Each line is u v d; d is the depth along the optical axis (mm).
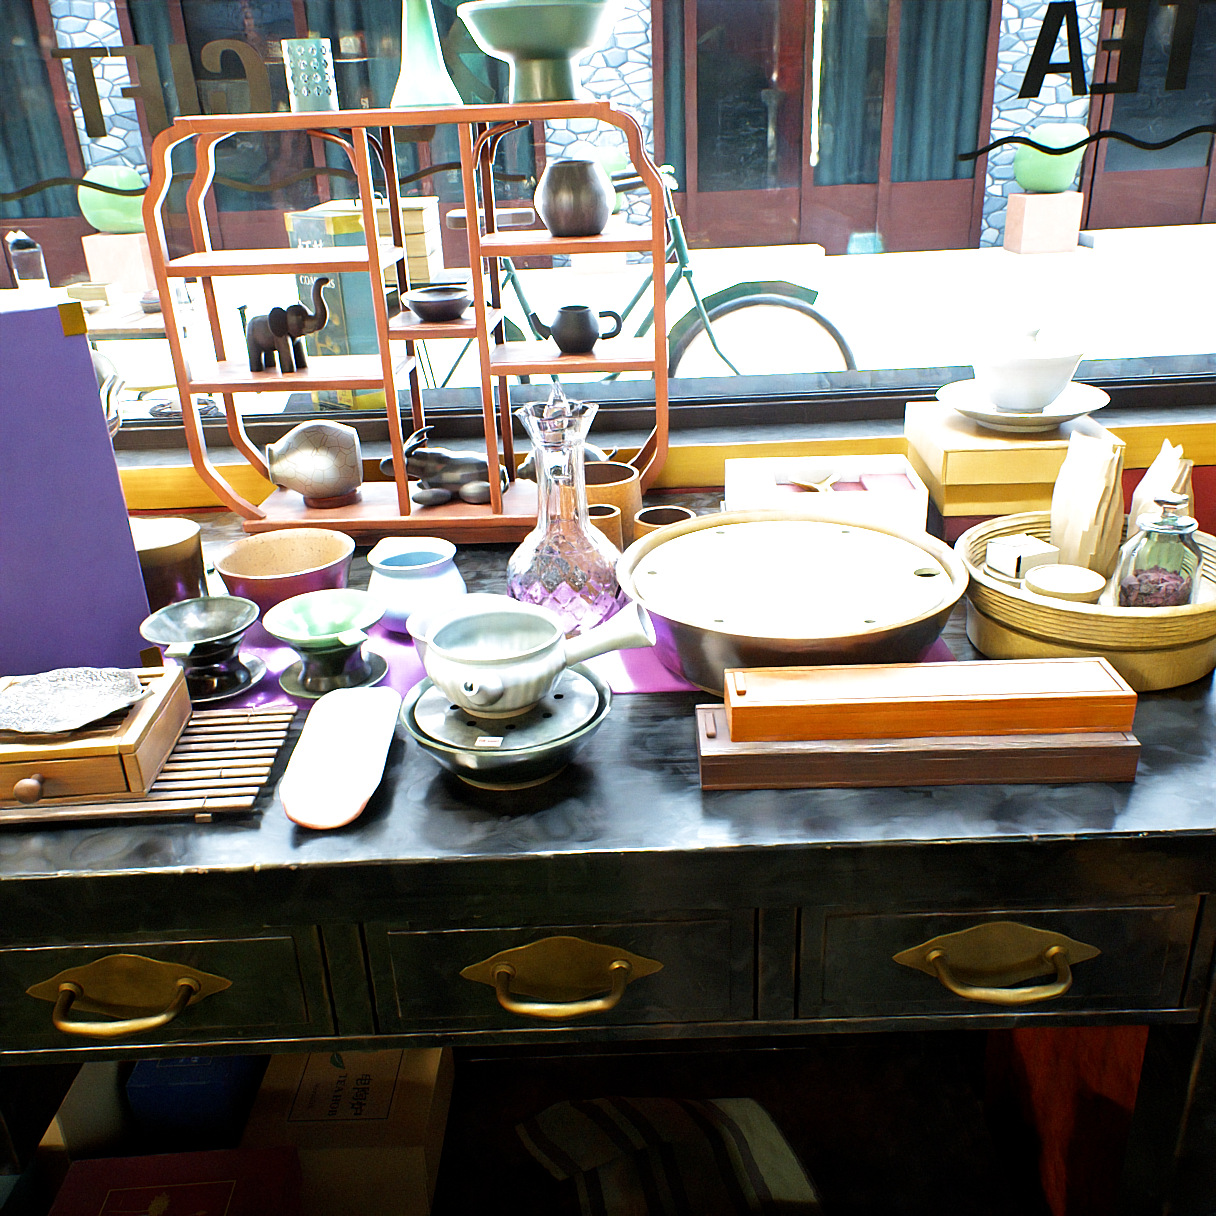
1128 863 608
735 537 859
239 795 652
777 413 1214
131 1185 1039
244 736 712
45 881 608
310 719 714
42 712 673
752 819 625
